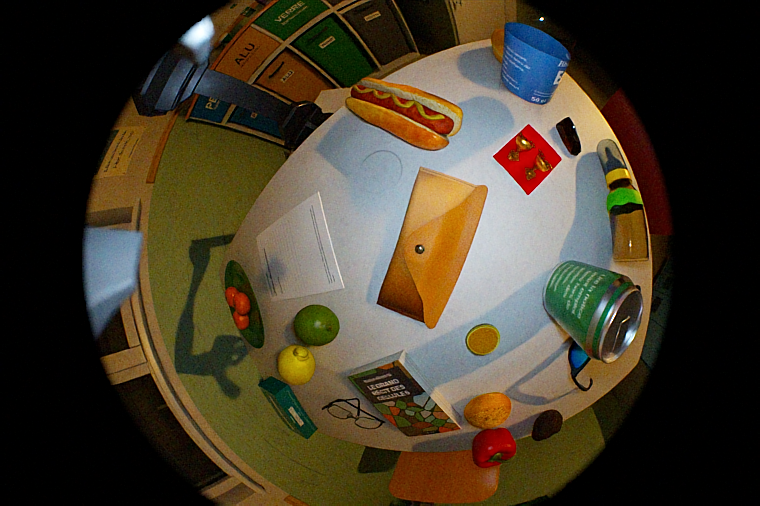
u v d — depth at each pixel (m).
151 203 0.269
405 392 0.199
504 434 0.133
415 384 0.190
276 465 0.263
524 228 0.144
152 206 0.275
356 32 0.453
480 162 0.154
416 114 0.133
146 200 0.242
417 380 0.191
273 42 0.305
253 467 0.191
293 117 0.247
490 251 0.163
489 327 0.156
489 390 0.171
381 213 0.208
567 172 0.107
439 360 0.199
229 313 0.506
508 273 0.157
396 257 0.187
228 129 0.710
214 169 0.601
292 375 0.239
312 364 0.270
